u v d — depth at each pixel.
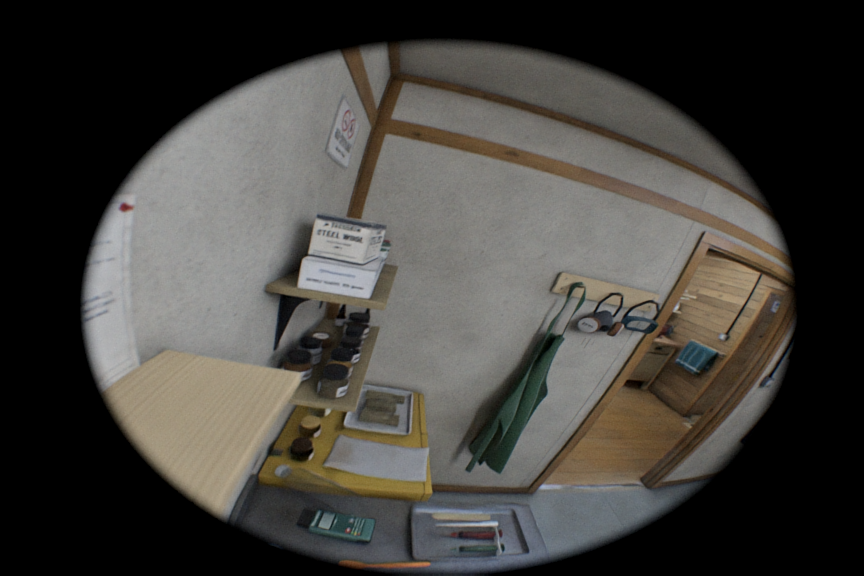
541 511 1.550
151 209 0.205
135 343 0.226
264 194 0.385
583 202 1.009
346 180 0.785
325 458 0.794
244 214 0.353
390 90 0.815
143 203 0.193
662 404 3.351
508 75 0.690
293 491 0.658
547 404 1.381
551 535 1.370
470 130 0.887
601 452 2.228
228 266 0.357
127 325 0.213
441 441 1.427
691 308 3.449
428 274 1.074
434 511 0.685
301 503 0.628
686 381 3.230
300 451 0.742
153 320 0.247
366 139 0.828
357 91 0.571
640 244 1.089
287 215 0.487
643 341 1.259
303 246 0.623
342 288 0.514
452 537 0.613
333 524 0.570
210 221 0.291
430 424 1.373
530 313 1.172
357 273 0.506
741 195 1.021
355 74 0.498
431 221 0.998
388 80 0.773
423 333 1.171
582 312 1.190
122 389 0.198
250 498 0.593
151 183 0.192
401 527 0.622
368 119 0.759
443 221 1.001
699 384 3.057
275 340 0.614
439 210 0.985
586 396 1.383
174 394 0.215
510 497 1.632
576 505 1.627
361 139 0.774
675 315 3.655
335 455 0.812
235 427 0.201
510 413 1.188
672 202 1.025
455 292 1.111
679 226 1.069
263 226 0.416
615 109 0.735
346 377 0.622
